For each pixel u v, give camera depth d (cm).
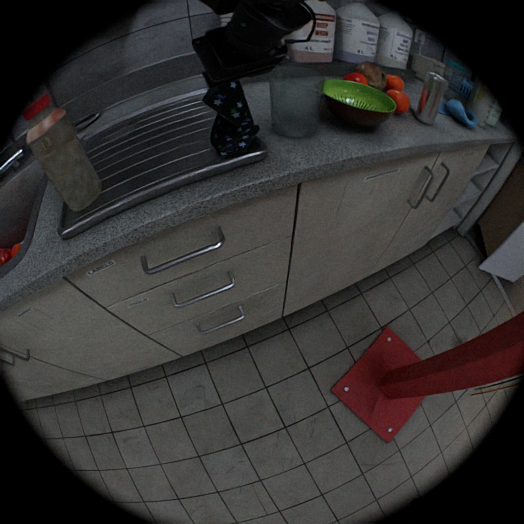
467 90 67.6
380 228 74.1
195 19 47.2
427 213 83.4
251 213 44.2
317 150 39.6
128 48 46.5
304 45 52.7
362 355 106.8
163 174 36.5
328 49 54.1
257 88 54.9
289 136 41.9
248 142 37.7
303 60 57.6
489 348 37.8
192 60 58.7
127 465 78.3
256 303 80.3
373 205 60.0
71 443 78.8
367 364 103.3
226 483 77.8
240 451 86.6
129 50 47.3
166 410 95.5
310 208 50.2
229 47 19.3
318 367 105.4
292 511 69.0
